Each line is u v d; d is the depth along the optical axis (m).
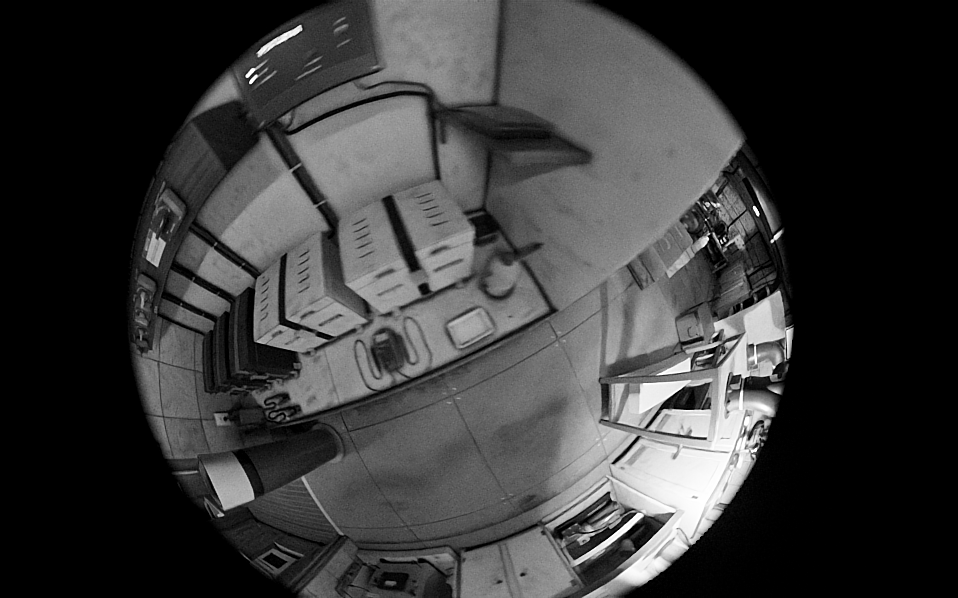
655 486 0.309
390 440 0.934
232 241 0.342
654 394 0.730
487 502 0.778
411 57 0.188
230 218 0.277
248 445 0.457
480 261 0.859
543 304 0.789
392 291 0.643
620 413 0.806
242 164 0.185
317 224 0.585
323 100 0.206
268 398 0.614
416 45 0.150
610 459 0.806
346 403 0.653
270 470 0.315
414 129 0.441
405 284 0.644
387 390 0.679
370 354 0.725
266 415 0.584
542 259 0.712
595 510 0.555
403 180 0.624
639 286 1.260
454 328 0.756
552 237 0.595
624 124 0.156
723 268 1.065
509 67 0.243
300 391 0.655
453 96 0.361
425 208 0.557
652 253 1.107
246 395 0.603
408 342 0.742
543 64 0.169
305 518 0.544
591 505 0.600
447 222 0.538
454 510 0.756
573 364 1.074
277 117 0.108
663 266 1.054
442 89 0.326
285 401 0.629
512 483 0.826
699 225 0.958
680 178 0.121
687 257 1.090
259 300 0.468
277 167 0.293
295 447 0.558
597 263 0.451
